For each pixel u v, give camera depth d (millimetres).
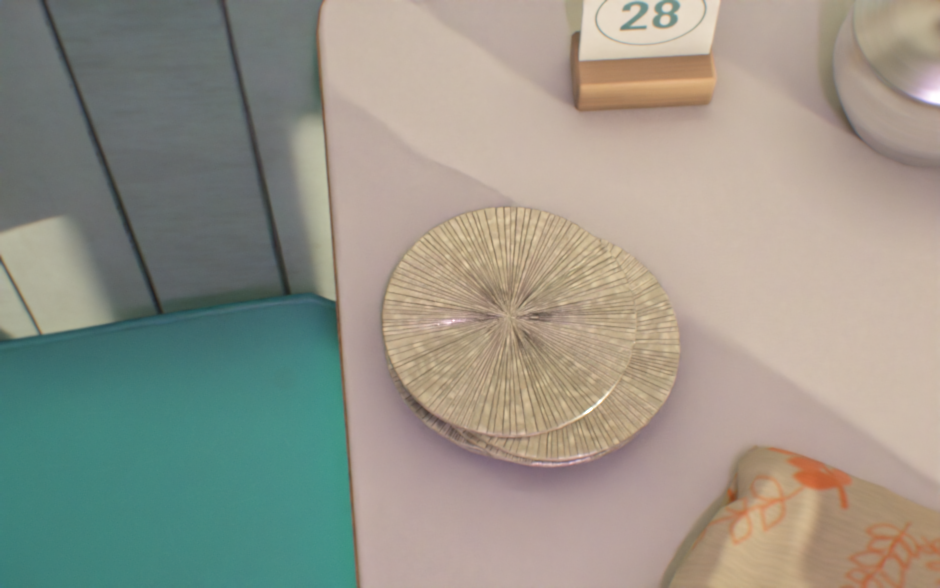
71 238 1243
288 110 1112
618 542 726
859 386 755
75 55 1042
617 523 730
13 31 1017
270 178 1186
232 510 1026
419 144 802
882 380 756
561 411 726
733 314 768
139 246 1261
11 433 1039
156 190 1190
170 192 1194
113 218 1222
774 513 706
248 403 1043
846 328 766
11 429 1040
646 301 750
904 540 704
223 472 1032
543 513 731
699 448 743
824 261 779
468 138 803
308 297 1058
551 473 738
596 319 743
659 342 742
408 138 803
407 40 825
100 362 1048
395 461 740
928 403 752
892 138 765
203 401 1043
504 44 824
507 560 723
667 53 794
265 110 1110
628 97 799
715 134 805
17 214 1208
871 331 765
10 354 1049
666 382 735
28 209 1203
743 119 808
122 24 1017
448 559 723
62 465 1034
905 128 757
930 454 743
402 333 740
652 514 731
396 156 799
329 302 1060
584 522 730
